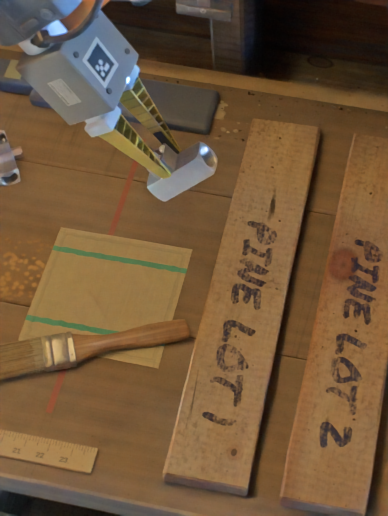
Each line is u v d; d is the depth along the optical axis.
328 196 1.365
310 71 1.709
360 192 1.341
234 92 1.465
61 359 1.216
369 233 1.306
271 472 1.159
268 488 1.149
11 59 1.500
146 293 1.285
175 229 1.338
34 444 1.172
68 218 1.348
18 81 1.442
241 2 1.374
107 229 1.338
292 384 1.217
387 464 1.163
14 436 1.178
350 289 1.261
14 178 1.377
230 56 1.479
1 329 1.259
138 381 1.220
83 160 1.400
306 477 1.132
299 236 1.331
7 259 1.314
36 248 1.323
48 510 1.747
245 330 1.231
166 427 1.188
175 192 1.085
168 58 1.762
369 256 1.287
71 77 0.956
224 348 1.218
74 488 1.150
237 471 1.136
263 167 1.364
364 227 1.311
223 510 1.135
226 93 1.464
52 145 1.414
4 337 1.253
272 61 1.707
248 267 1.279
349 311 1.245
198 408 1.176
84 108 0.985
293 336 1.252
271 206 1.329
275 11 1.595
